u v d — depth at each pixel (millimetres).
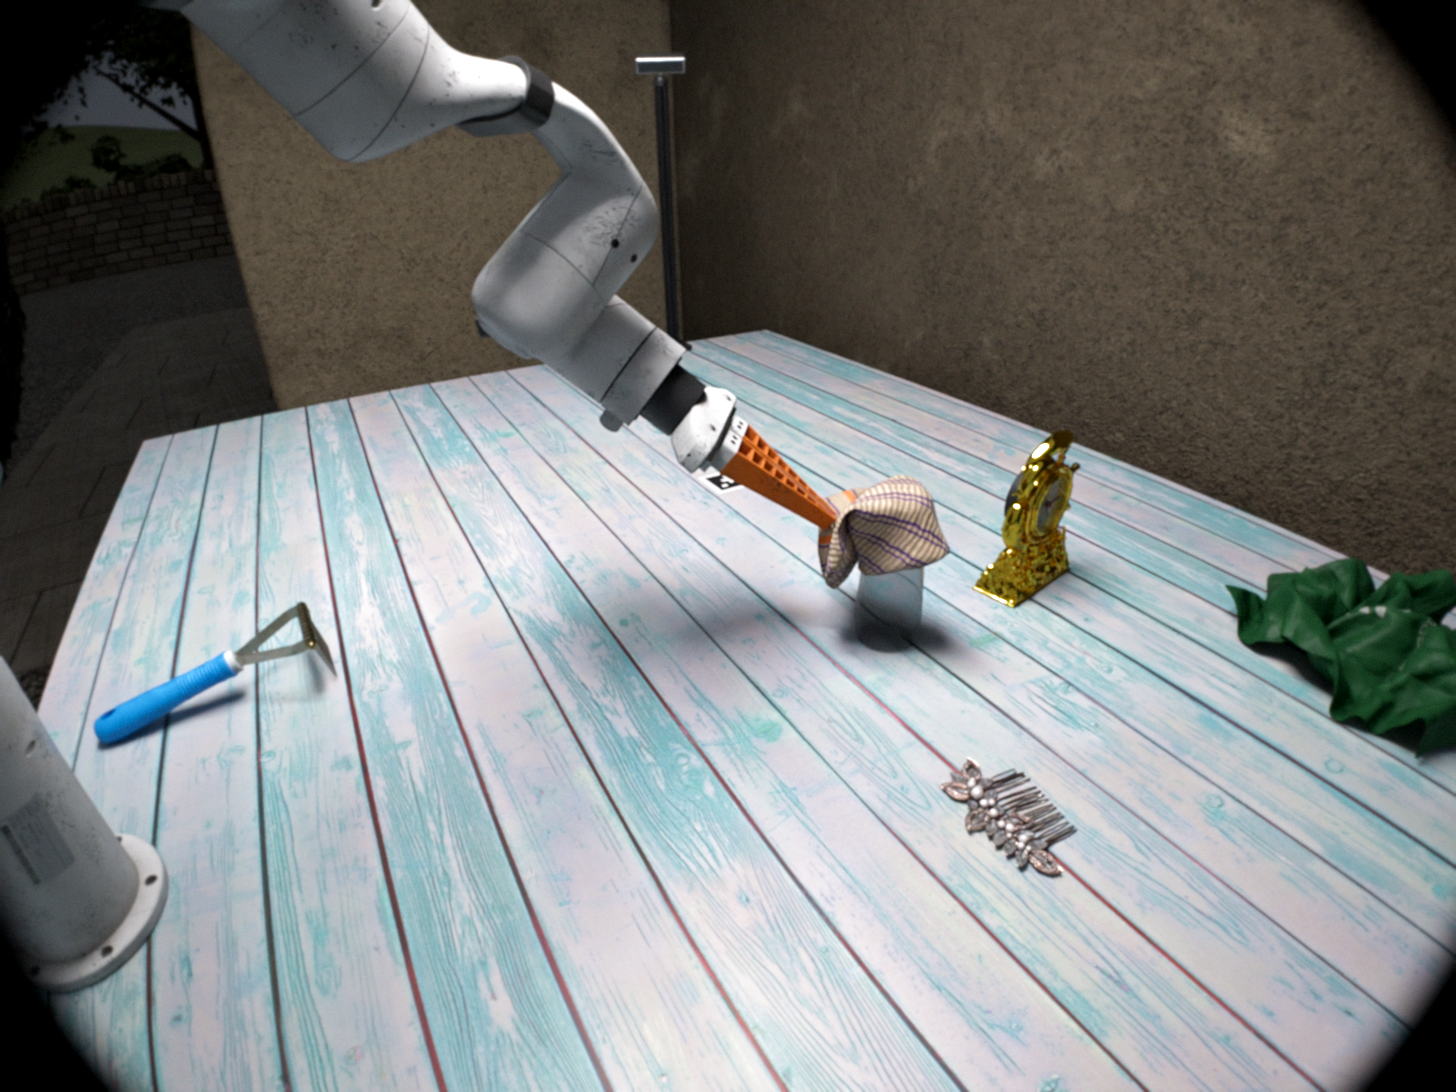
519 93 368
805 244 1653
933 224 1307
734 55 1681
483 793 499
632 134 1984
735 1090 331
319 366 1840
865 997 372
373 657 632
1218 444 962
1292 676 588
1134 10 873
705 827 473
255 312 1707
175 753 523
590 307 460
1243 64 781
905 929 407
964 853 451
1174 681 589
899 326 1460
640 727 555
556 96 385
